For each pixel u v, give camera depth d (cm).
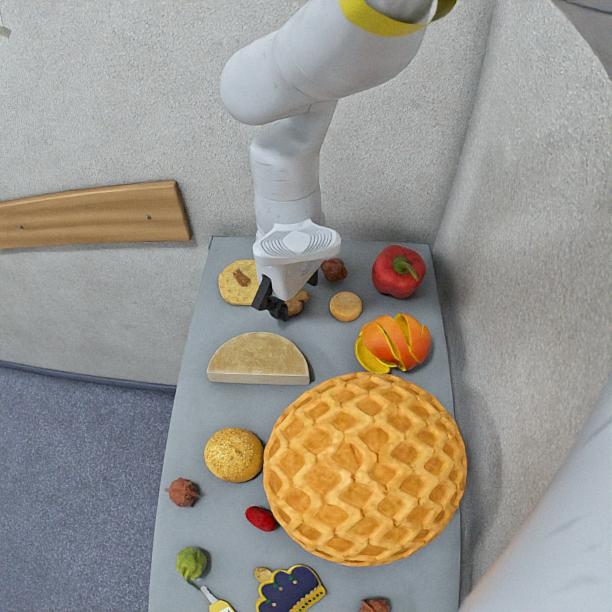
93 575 100.0
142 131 54.7
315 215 42.2
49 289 92.6
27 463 122.7
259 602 36.0
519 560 5.3
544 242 32.6
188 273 84.8
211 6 38.0
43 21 34.9
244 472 44.3
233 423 50.5
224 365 52.2
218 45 43.1
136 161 59.7
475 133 48.8
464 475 35.5
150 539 111.3
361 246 68.2
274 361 52.6
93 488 120.4
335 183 63.2
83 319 104.7
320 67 18.4
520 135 35.5
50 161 57.9
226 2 37.6
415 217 68.1
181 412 51.3
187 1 37.0
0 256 80.8
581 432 7.0
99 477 123.2
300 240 39.8
